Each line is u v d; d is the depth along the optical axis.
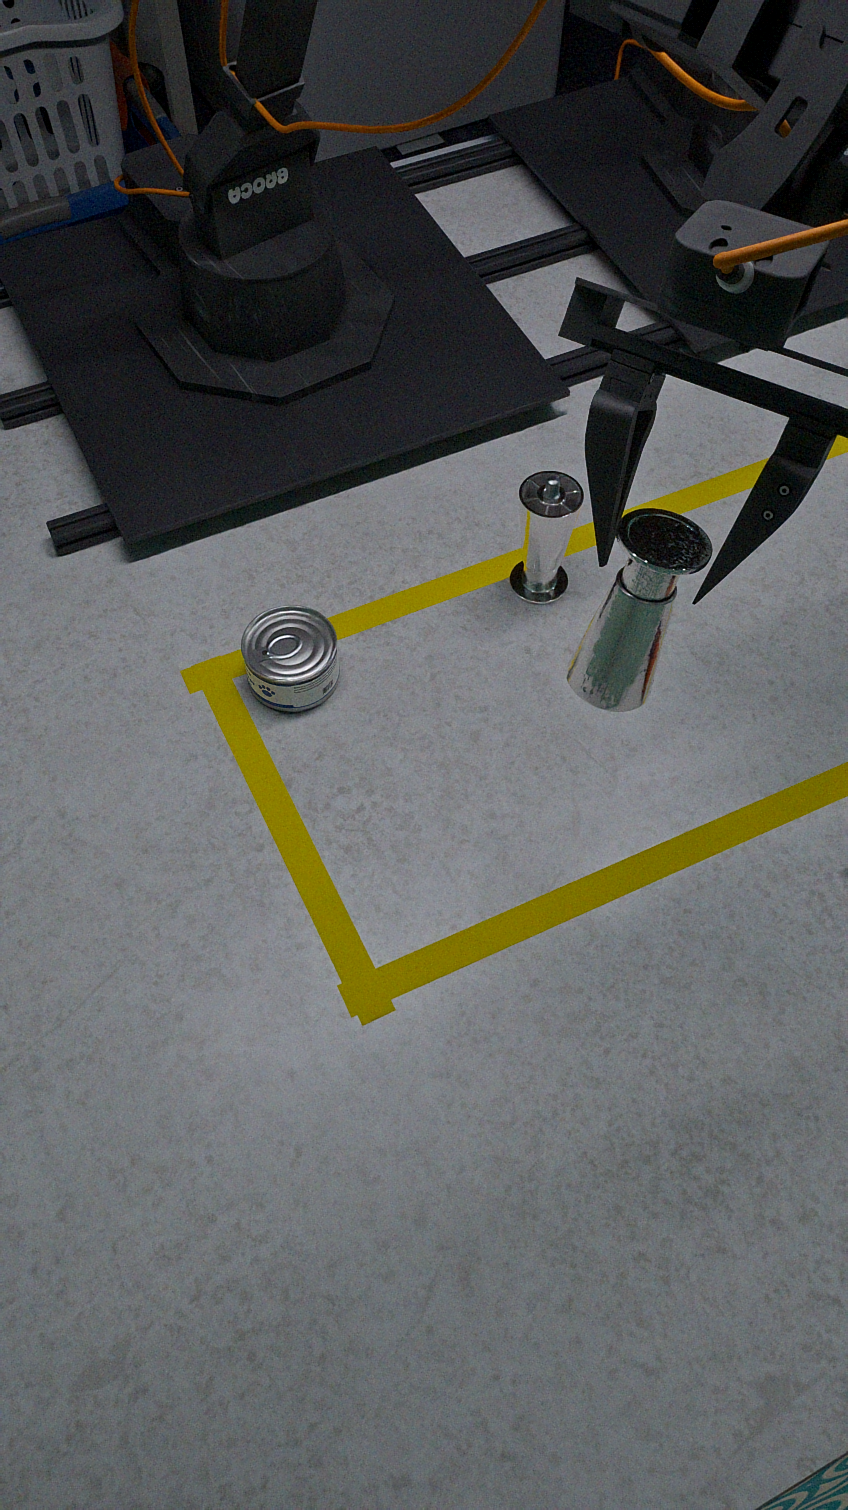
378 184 1.095
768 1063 0.684
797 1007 0.702
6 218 1.851
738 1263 0.626
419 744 0.799
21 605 0.860
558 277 1.067
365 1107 0.668
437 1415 0.588
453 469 0.938
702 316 0.402
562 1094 0.673
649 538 0.528
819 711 0.816
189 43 2.462
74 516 0.880
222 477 0.894
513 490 0.926
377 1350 0.603
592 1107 0.669
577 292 0.499
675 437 0.959
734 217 0.410
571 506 0.811
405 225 1.063
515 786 0.782
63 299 1.003
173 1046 0.686
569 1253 0.628
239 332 0.934
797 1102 0.672
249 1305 0.614
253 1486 0.572
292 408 0.935
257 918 0.729
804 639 0.849
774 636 0.851
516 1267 0.624
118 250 1.039
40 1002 0.699
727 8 0.449
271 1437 0.583
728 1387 0.596
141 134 2.179
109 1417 0.587
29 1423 0.586
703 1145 0.658
